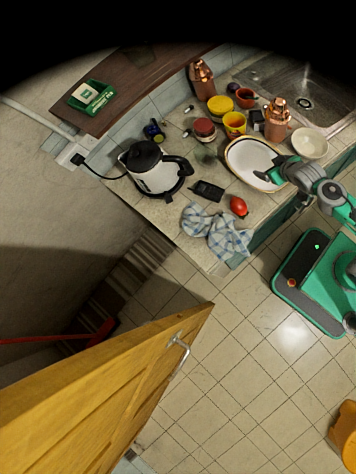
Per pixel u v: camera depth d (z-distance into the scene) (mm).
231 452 2260
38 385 314
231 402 2143
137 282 2000
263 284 1863
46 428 344
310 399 2033
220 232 992
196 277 1925
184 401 2202
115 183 1006
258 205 955
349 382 1944
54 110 503
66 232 1174
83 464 753
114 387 587
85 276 1733
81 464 726
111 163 959
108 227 1445
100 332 2033
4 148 521
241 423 2177
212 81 684
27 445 310
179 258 1903
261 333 1963
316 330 1887
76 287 1755
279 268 1589
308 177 578
